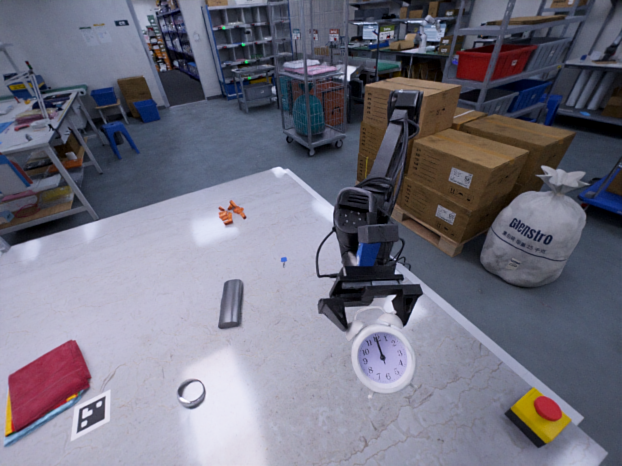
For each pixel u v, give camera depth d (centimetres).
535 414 52.2
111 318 83.4
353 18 711.0
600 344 149.3
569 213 149.9
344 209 42.4
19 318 86.0
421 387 62.2
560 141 185.6
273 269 94.5
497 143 186.7
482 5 459.4
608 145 332.7
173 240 111.3
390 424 57.1
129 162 403.0
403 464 52.0
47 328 82.3
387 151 59.0
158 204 134.7
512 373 63.0
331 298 42.5
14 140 240.2
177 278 94.5
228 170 356.6
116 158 419.5
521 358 146.6
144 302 87.3
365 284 40.6
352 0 692.4
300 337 73.9
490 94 297.7
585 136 357.4
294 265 95.2
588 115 360.2
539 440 51.4
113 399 65.0
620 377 136.1
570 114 368.7
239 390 64.5
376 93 216.7
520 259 169.8
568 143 194.5
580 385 134.6
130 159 412.0
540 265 164.3
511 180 183.5
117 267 101.1
